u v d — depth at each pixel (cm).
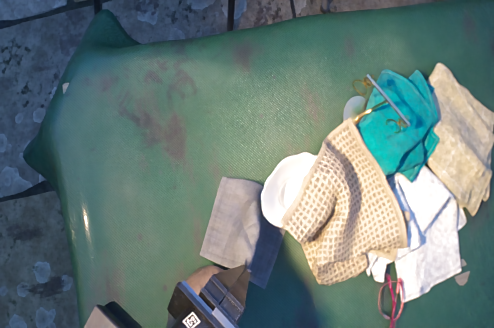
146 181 81.7
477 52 82.6
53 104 83.5
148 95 81.9
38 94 156.2
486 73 83.1
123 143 81.7
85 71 82.3
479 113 81.9
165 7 158.2
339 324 80.6
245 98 81.7
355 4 159.0
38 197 154.4
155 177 81.8
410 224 76.9
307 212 74.7
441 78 80.7
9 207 154.0
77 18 157.8
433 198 77.5
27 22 157.6
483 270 81.3
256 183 80.1
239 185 80.7
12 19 157.9
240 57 81.7
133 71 82.3
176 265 81.0
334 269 79.2
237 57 81.7
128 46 92.7
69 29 157.6
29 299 152.4
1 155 155.0
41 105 156.1
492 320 80.8
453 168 78.1
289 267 81.1
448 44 82.6
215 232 81.0
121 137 81.7
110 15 92.1
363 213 78.2
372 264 79.0
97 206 80.2
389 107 76.6
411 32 82.7
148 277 80.7
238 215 79.3
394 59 82.8
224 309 59.5
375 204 77.4
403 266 79.9
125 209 80.9
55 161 82.6
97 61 82.8
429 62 82.7
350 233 76.6
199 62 81.5
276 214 76.4
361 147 75.8
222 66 81.3
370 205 77.8
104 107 81.6
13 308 152.2
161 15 158.1
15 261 153.0
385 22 83.3
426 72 82.7
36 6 157.9
